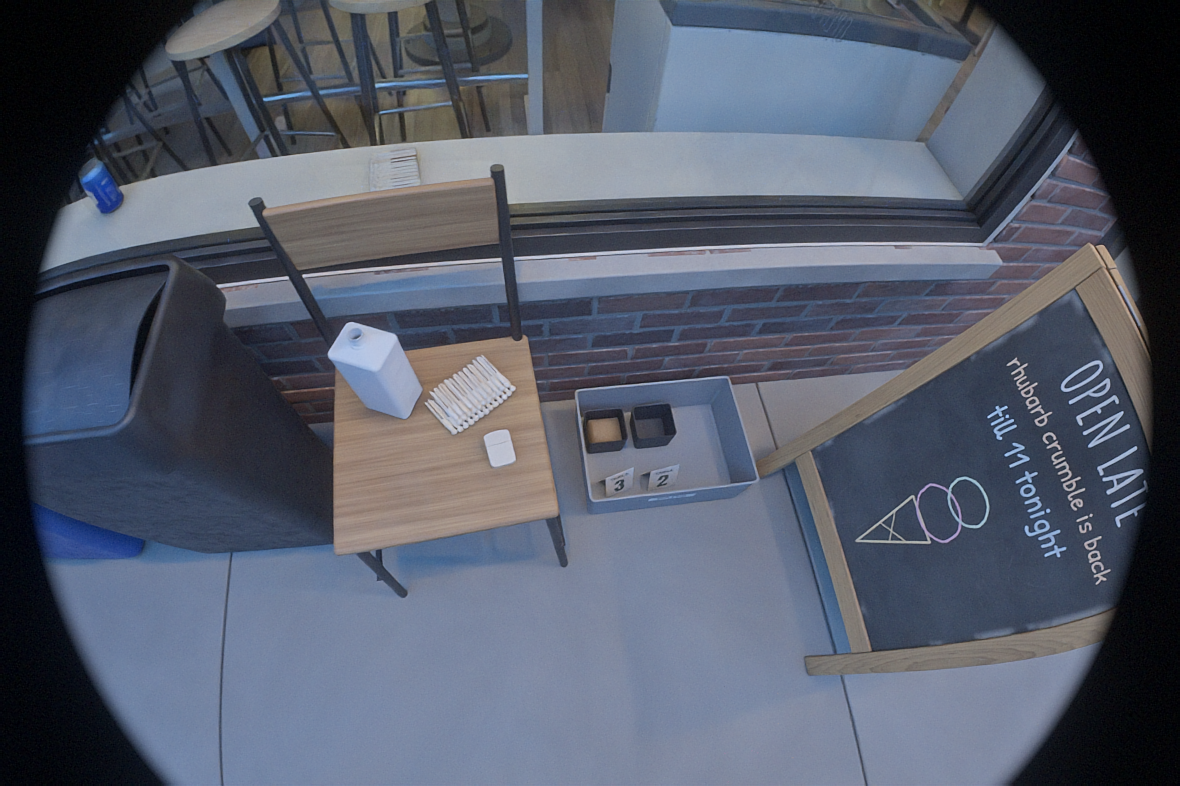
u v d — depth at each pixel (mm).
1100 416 607
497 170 669
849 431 1073
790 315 1184
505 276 834
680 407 1444
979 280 1139
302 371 1115
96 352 521
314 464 1045
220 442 685
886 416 983
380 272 878
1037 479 699
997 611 743
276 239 674
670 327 1166
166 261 605
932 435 883
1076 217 934
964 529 814
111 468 534
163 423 542
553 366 1255
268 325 952
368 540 787
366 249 729
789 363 1414
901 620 922
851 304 1170
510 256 798
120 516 778
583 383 1355
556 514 829
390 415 887
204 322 634
